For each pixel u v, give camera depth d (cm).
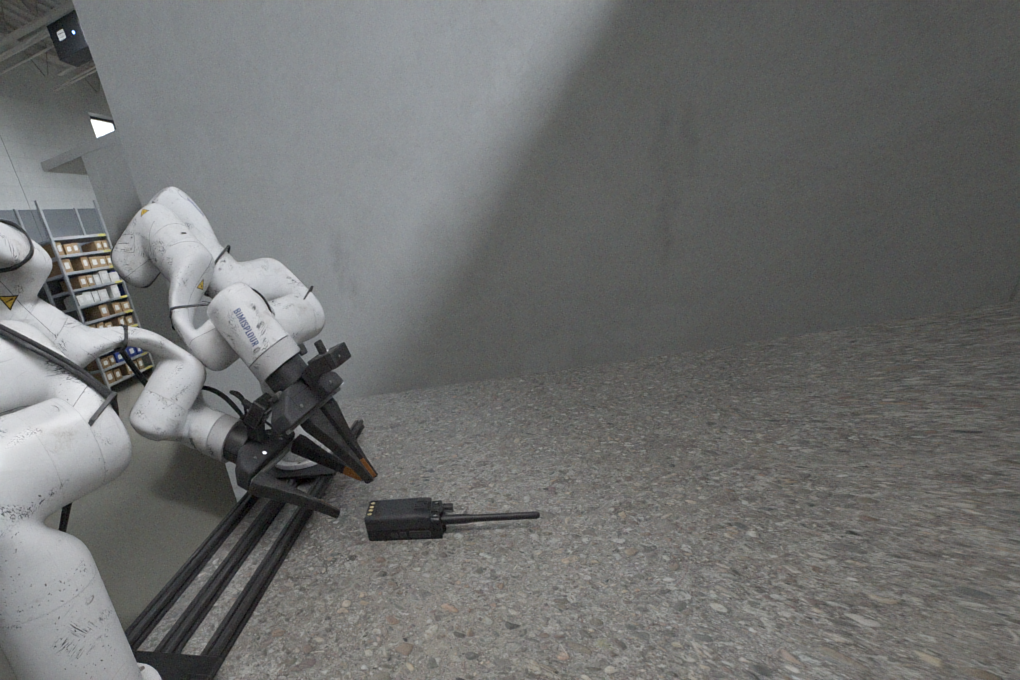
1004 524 58.6
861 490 64.1
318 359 68.4
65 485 45.5
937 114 155.4
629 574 57.4
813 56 155.3
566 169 174.7
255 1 189.0
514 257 189.2
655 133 165.2
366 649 56.5
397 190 194.5
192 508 325.9
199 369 78.5
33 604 44.0
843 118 157.2
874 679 45.3
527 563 63.0
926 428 73.6
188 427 82.2
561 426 95.7
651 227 172.9
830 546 56.9
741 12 155.5
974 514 59.9
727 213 166.8
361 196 199.6
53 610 44.9
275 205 212.4
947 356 89.8
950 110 155.0
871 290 166.4
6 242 60.4
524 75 170.0
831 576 53.6
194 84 206.3
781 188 162.7
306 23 185.6
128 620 231.1
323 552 76.0
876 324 105.9
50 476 44.1
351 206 202.2
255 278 99.1
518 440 94.6
